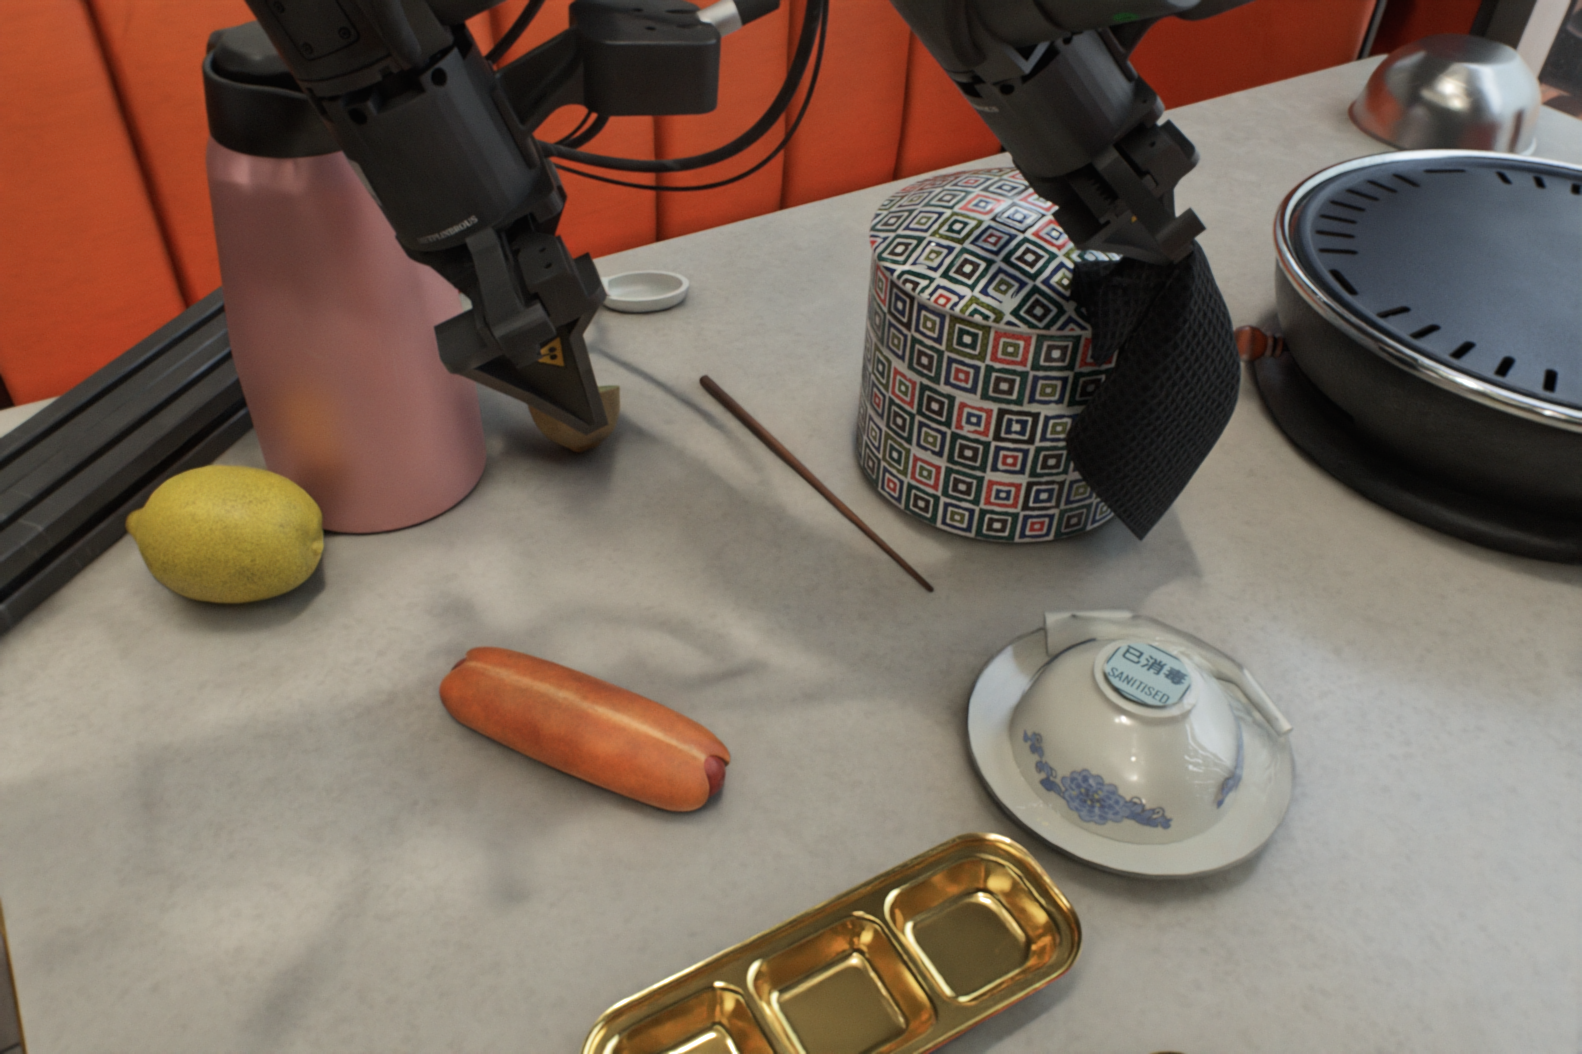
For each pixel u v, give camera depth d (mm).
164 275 1271
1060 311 629
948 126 1710
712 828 574
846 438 801
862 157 1660
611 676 642
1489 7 1445
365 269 623
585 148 1432
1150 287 603
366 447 676
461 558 704
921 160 1730
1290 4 1396
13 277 1196
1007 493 698
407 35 373
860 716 627
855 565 711
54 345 1251
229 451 769
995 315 629
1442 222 822
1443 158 895
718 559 711
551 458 775
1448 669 666
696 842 568
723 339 884
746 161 1564
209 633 655
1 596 647
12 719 608
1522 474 701
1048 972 507
